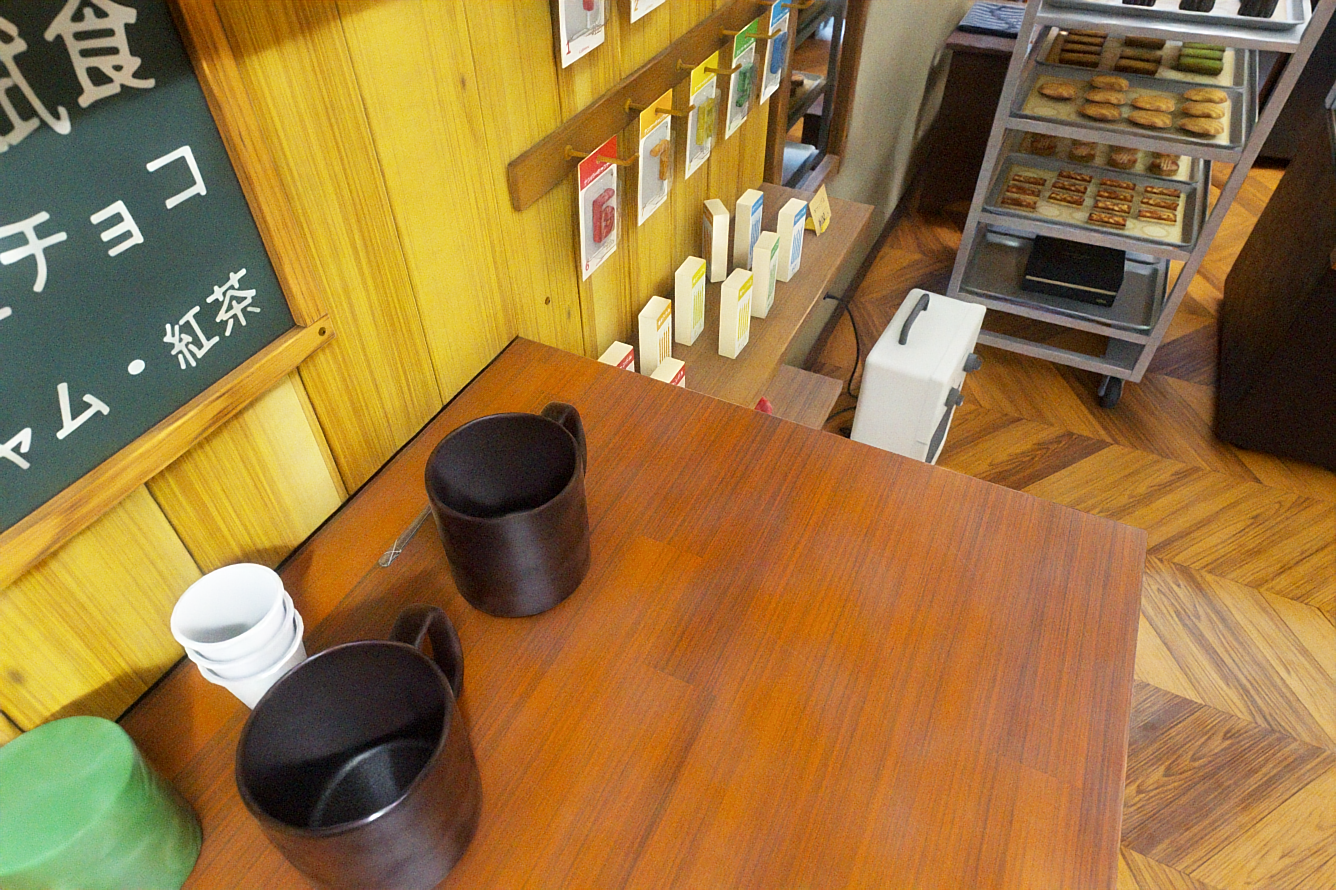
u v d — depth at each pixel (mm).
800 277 1047
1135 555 552
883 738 461
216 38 389
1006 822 429
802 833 425
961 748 457
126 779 363
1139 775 1323
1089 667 492
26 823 350
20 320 357
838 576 540
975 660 496
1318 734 1374
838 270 1081
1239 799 1298
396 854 362
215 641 451
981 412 1934
